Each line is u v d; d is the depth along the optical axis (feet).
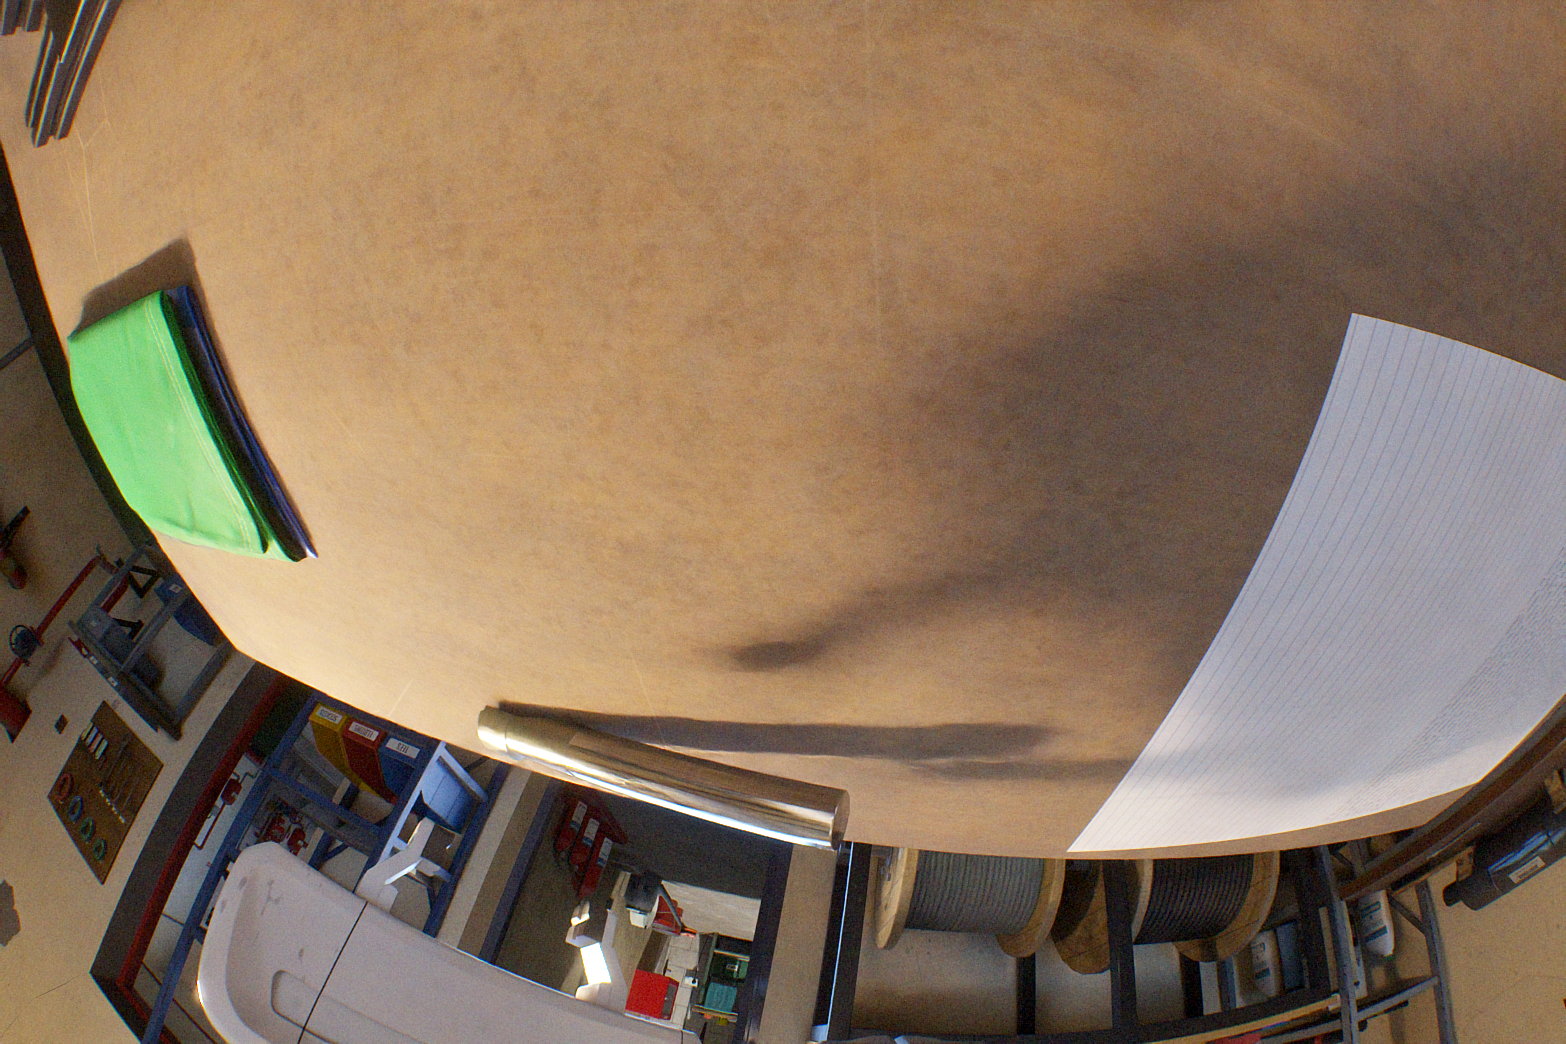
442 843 0.577
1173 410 0.370
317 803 3.715
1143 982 4.074
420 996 0.403
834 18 0.247
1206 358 0.339
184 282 0.397
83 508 5.957
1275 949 3.563
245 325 0.434
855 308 0.369
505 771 5.582
